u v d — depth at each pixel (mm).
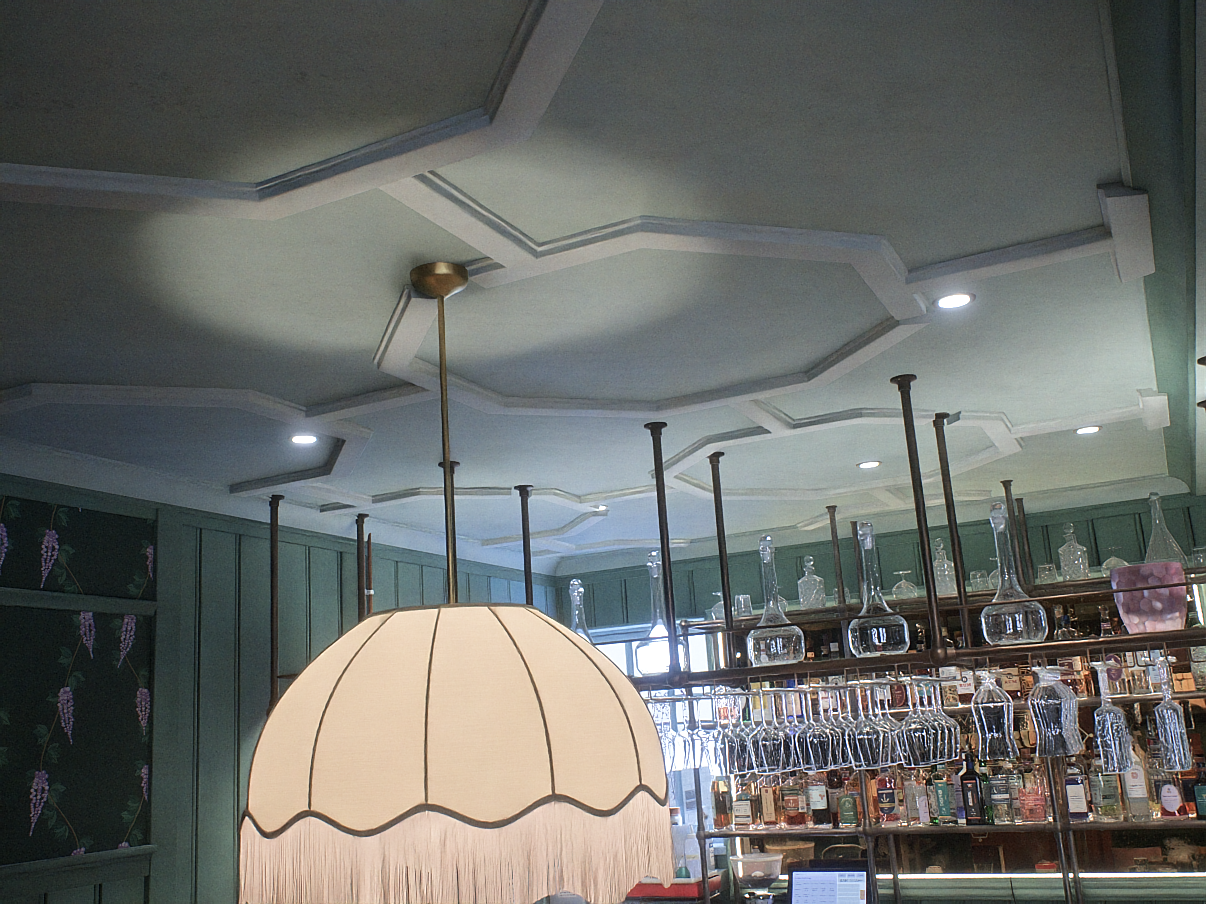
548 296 2303
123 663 3355
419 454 3484
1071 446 3949
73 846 3113
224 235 1942
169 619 3513
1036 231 2142
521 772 1648
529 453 3559
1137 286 2461
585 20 1379
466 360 2656
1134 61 1558
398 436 3267
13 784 2986
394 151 1671
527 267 2090
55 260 1995
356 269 2114
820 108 1662
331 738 1682
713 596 5375
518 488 3998
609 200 1906
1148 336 2779
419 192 1780
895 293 2337
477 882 1588
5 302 2159
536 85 1509
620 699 1831
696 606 5404
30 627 3103
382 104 1578
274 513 3896
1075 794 4198
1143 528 4608
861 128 1726
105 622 3322
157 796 3367
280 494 3897
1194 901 4309
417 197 1796
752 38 1482
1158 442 3975
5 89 1487
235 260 2042
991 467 4208
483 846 1600
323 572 4210
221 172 1733
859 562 5020
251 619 3845
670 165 1801
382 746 1656
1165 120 1688
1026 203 2020
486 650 1768
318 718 1714
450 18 1401
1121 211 2015
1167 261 2252
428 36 1433
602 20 1424
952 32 1497
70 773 3141
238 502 3826
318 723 1701
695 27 1450
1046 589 4337
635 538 5246
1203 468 4005
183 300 2204
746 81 1580
